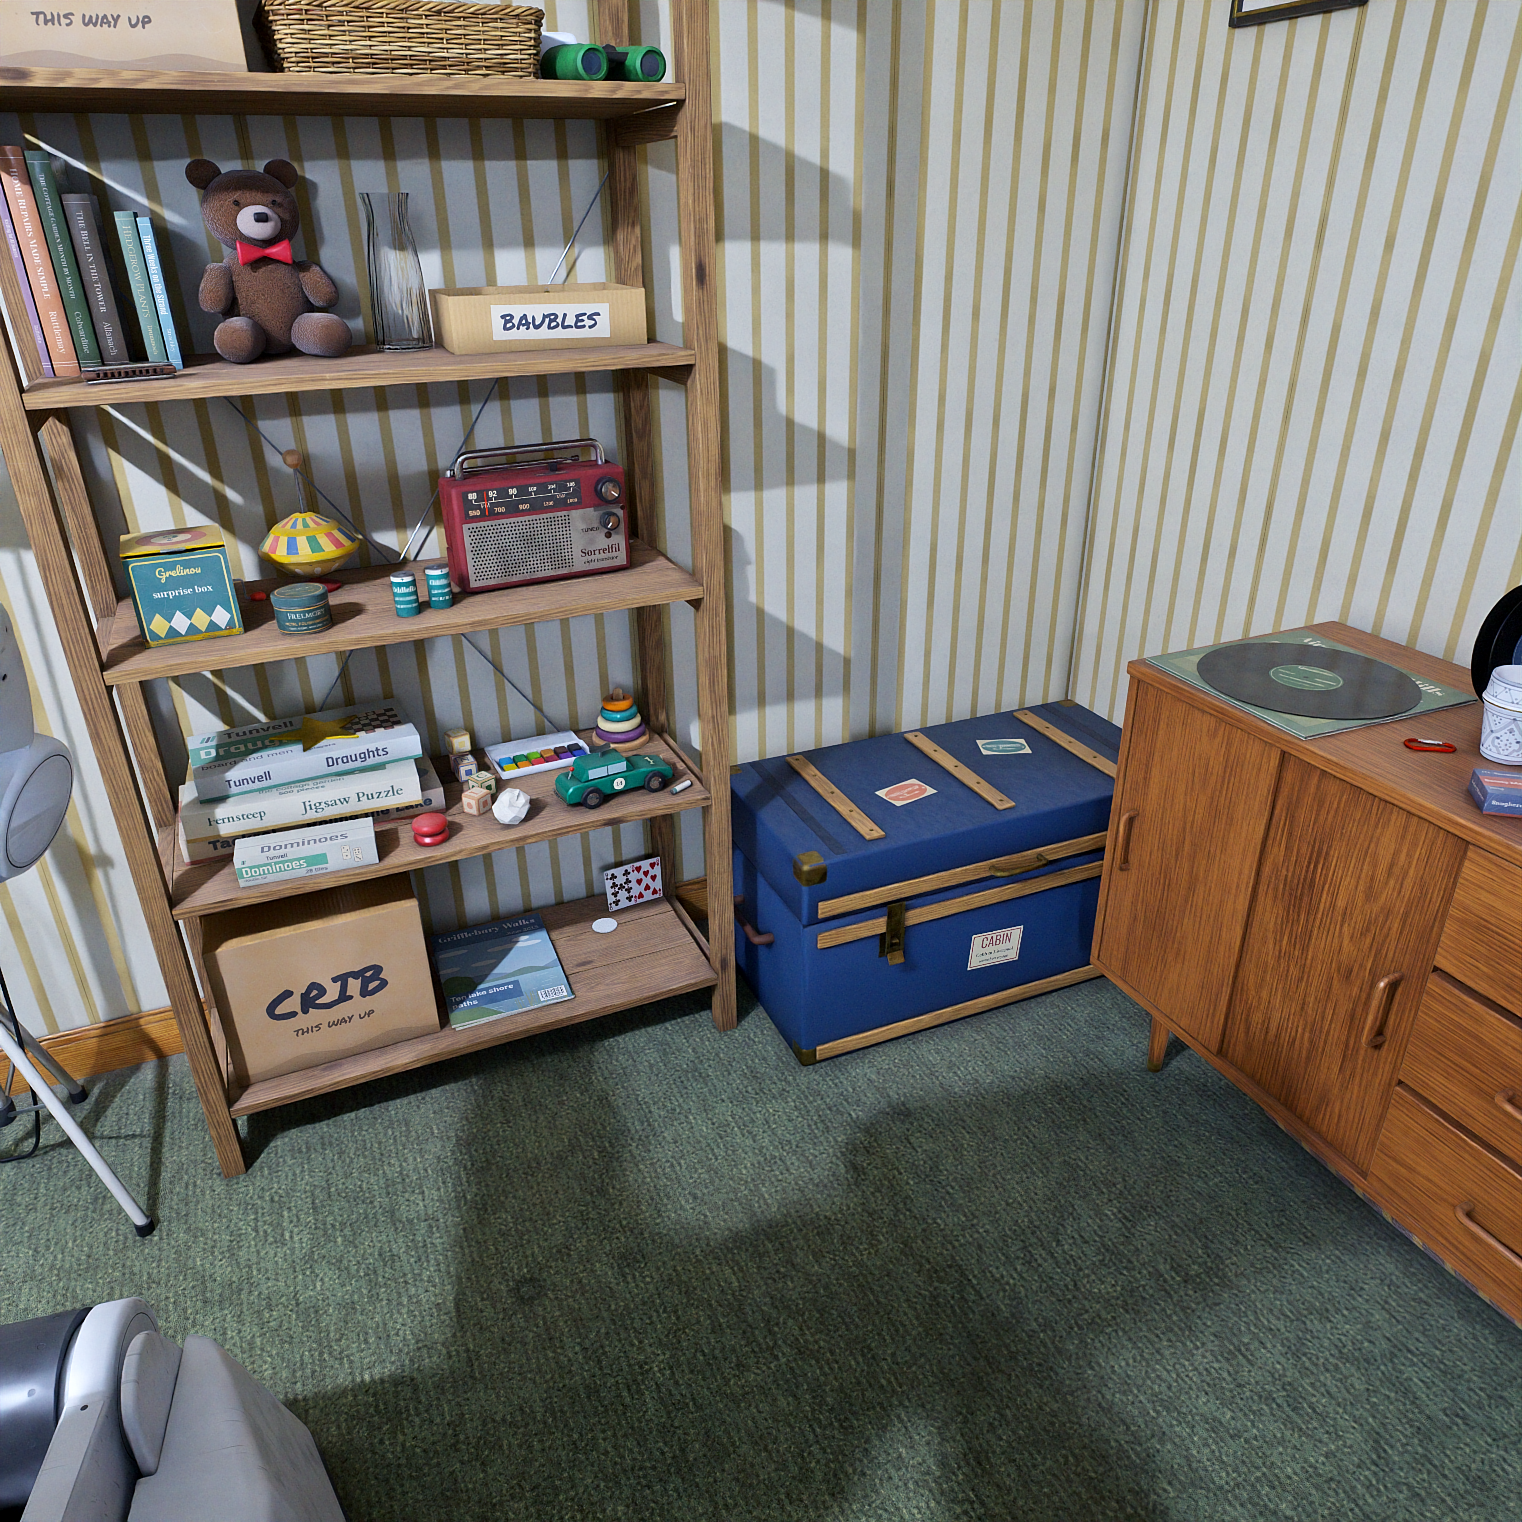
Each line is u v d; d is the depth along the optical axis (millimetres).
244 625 1590
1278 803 1543
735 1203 1738
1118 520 2356
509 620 1619
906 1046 2057
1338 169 1753
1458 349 1635
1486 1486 1338
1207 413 2084
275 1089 1795
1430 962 1372
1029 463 2321
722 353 1970
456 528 1645
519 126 1705
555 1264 1642
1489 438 1618
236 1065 1780
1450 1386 1451
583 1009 1963
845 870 1859
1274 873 1574
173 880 1664
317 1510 1113
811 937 1889
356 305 1713
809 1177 1782
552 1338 1534
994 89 1977
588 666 2107
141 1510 969
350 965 1792
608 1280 1616
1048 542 2422
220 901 1613
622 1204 1740
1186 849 1713
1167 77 2021
